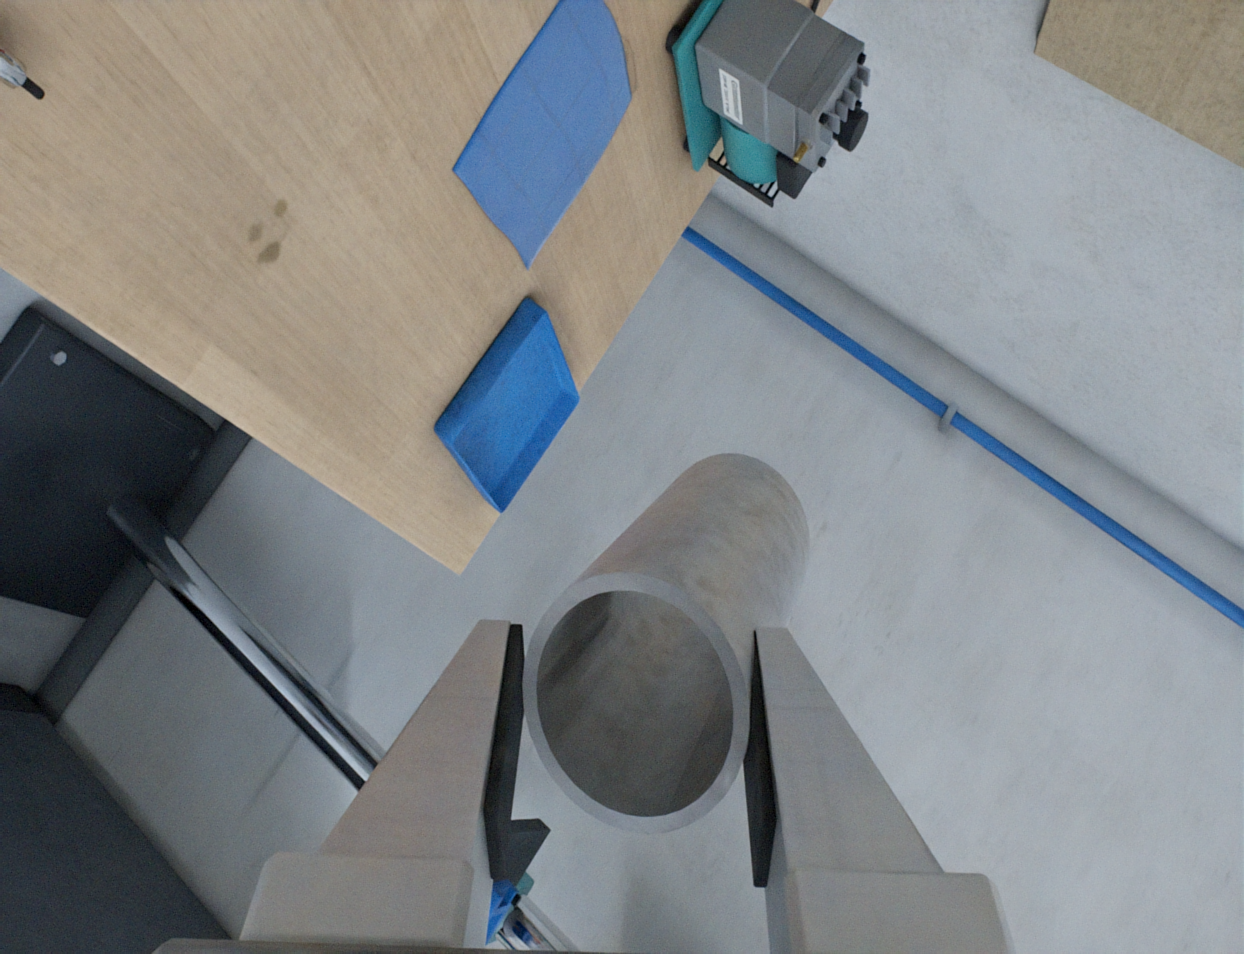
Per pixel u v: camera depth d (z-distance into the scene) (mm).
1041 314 1443
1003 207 1307
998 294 1481
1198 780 1513
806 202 1671
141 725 1877
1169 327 1263
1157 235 1147
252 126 539
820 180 1581
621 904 1633
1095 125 1079
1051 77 1069
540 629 150
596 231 940
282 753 1809
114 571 1868
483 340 864
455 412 863
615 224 966
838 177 1536
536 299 907
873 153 1418
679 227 1103
